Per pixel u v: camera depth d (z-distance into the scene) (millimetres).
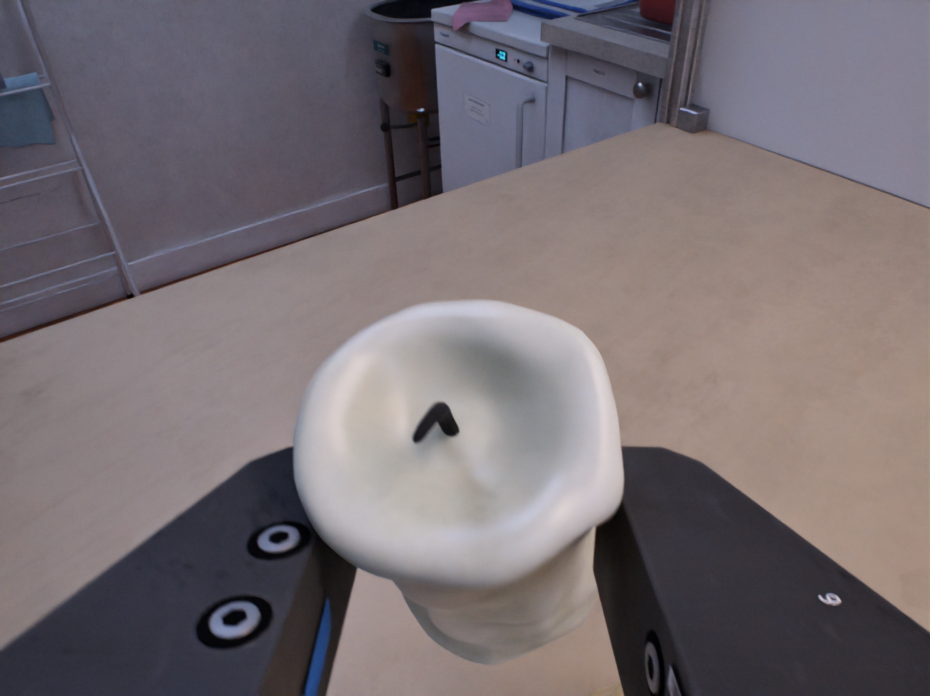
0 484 455
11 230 2022
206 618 76
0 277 2070
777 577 82
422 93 2124
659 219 714
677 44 863
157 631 75
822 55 747
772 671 69
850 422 474
